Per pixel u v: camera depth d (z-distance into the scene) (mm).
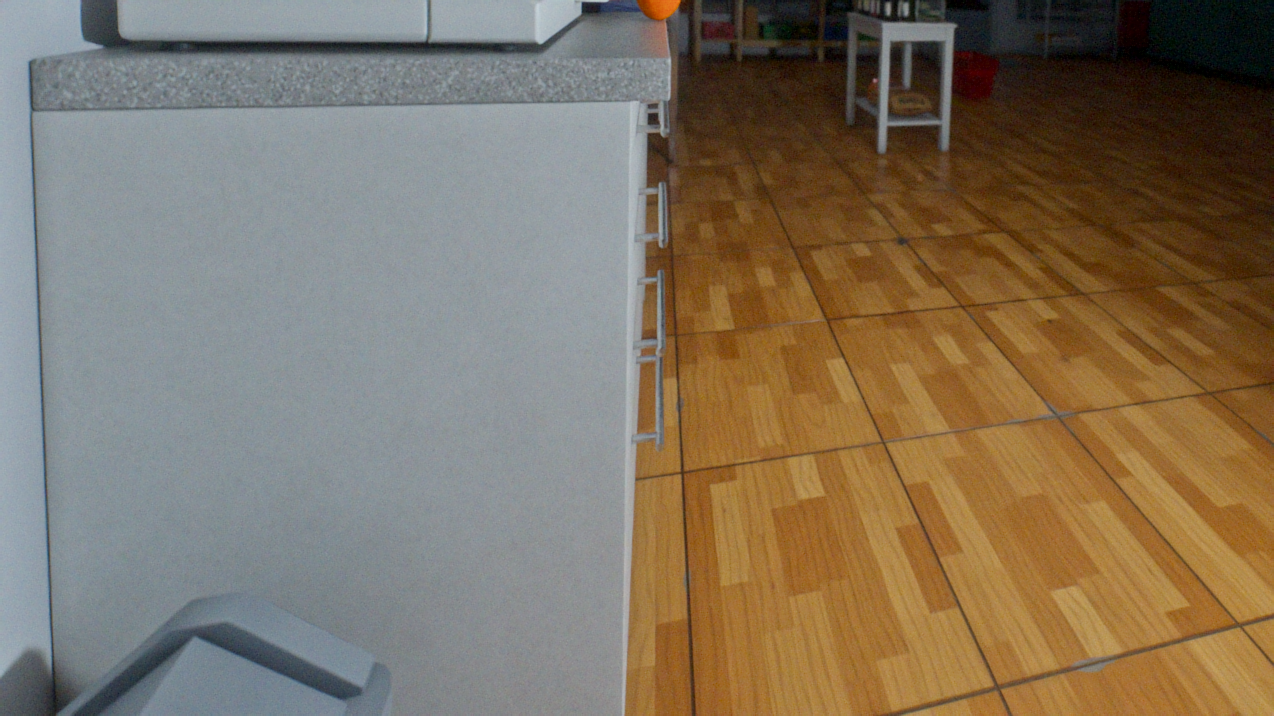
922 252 2178
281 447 557
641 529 1087
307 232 551
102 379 523
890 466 1243
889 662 894
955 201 2664
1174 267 2133
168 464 538
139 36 545
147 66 517
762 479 1201
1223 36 6012
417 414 581
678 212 2447
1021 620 958
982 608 973
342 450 568
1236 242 2352
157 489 537
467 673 605
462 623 601
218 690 457
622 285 617
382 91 558
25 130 499
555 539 617
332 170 553
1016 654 910
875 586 1002
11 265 489
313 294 555
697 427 1328
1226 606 990
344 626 577
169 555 542
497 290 590
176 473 539
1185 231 2437
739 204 2548
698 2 6012
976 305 1852
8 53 485
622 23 919
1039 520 1133
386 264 567
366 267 563
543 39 640
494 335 592
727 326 1698
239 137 535
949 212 2543
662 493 1162
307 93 545
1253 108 4783
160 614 543
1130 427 1373
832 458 1258
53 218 509
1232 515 1158
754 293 1871
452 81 570
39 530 515
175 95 523
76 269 514
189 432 540
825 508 1142
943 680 873
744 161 3095
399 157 564
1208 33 6176
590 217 606
